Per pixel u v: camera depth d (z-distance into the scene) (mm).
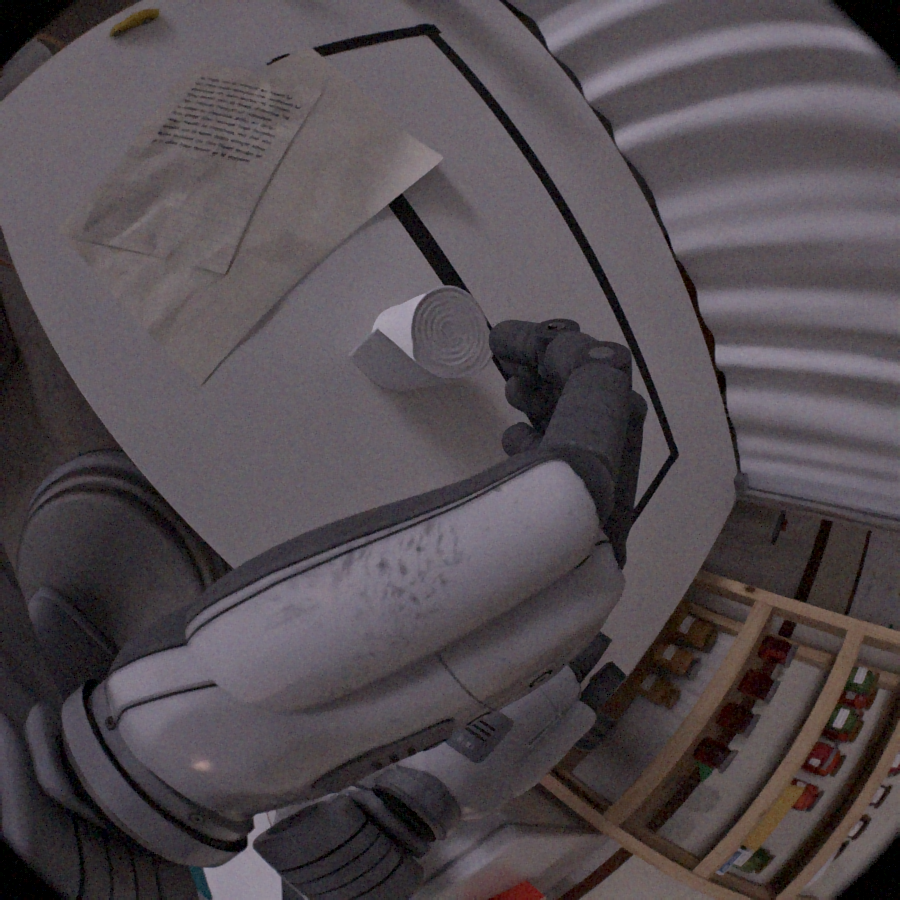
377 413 361
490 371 412
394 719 77
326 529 80
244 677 63
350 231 324
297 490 335
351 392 347
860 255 294
